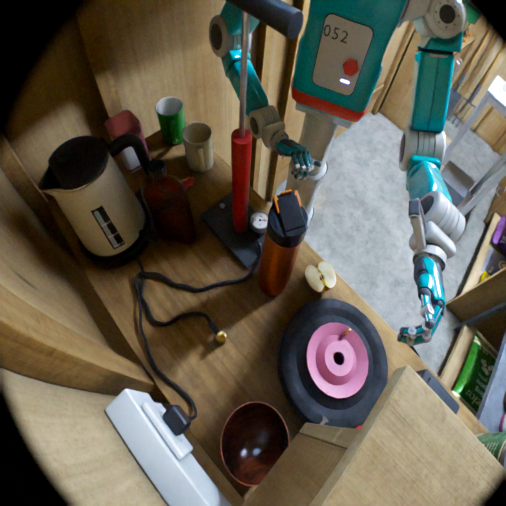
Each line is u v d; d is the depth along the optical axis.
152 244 0.627
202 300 0.588
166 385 0.507
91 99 0.615
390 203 2.020
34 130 0.540
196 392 0.510
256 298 0.607
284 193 0.412
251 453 0.466
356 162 2.155
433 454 0.125
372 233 1.874
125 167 0.701
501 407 0.950
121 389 0.392
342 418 0.485
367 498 0.114
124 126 0.619
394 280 1.739
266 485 0.257
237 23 0.507
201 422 0.489
